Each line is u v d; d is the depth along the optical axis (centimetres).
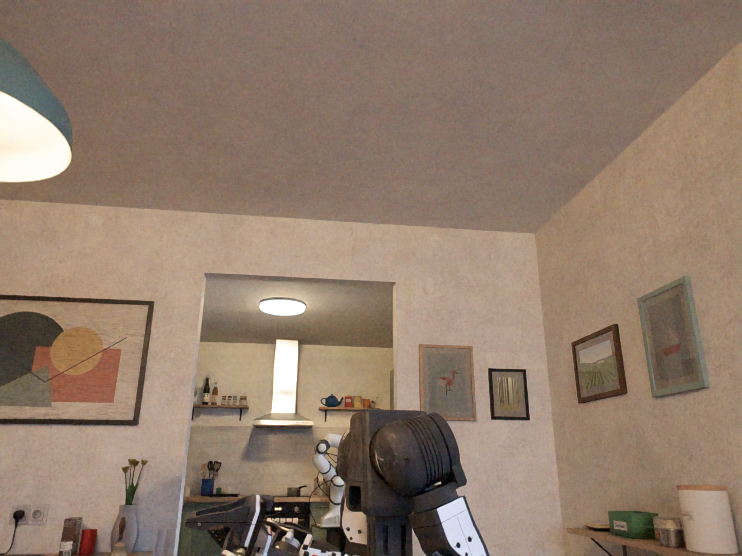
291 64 204.2
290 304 479.8
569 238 304.1
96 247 306.7
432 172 277.2
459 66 204.8
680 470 211.1
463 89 217.1
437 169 274.4
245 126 241.0
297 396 639.9
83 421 276.9
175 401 288.1
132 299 300.9
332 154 261.9
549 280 325.1
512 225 336.5
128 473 275.0
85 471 272.6
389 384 659.0
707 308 201.4
